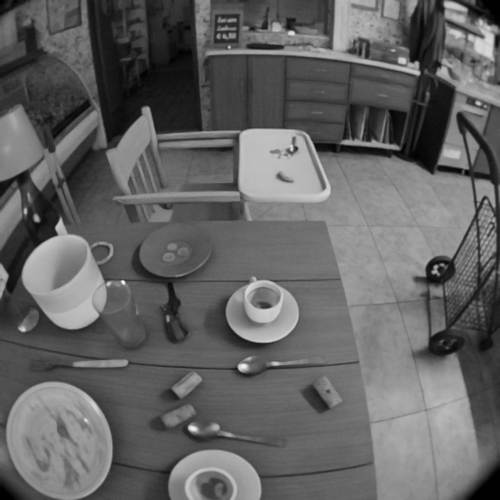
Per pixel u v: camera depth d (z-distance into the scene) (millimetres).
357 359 464
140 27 4665
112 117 2788
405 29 1975
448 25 1739
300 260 628
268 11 4236
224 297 565
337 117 2265
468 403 977
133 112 3518
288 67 1997
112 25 2357
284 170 869
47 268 517
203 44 2238
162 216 1042
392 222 1896
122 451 352
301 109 2235
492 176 651
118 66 2749
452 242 1751
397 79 1972
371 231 1832
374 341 1291
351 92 2105
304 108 2228
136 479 321
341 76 2016
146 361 469
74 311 458
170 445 367
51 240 500
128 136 837
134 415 398
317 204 2027
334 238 1789
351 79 2027
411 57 2003
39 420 359
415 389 1089
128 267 619
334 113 2242
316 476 328
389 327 1338
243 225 708
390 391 1102
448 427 919
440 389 1064
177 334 508
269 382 445
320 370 455
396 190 2174
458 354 1177
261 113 2270
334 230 1840
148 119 969
